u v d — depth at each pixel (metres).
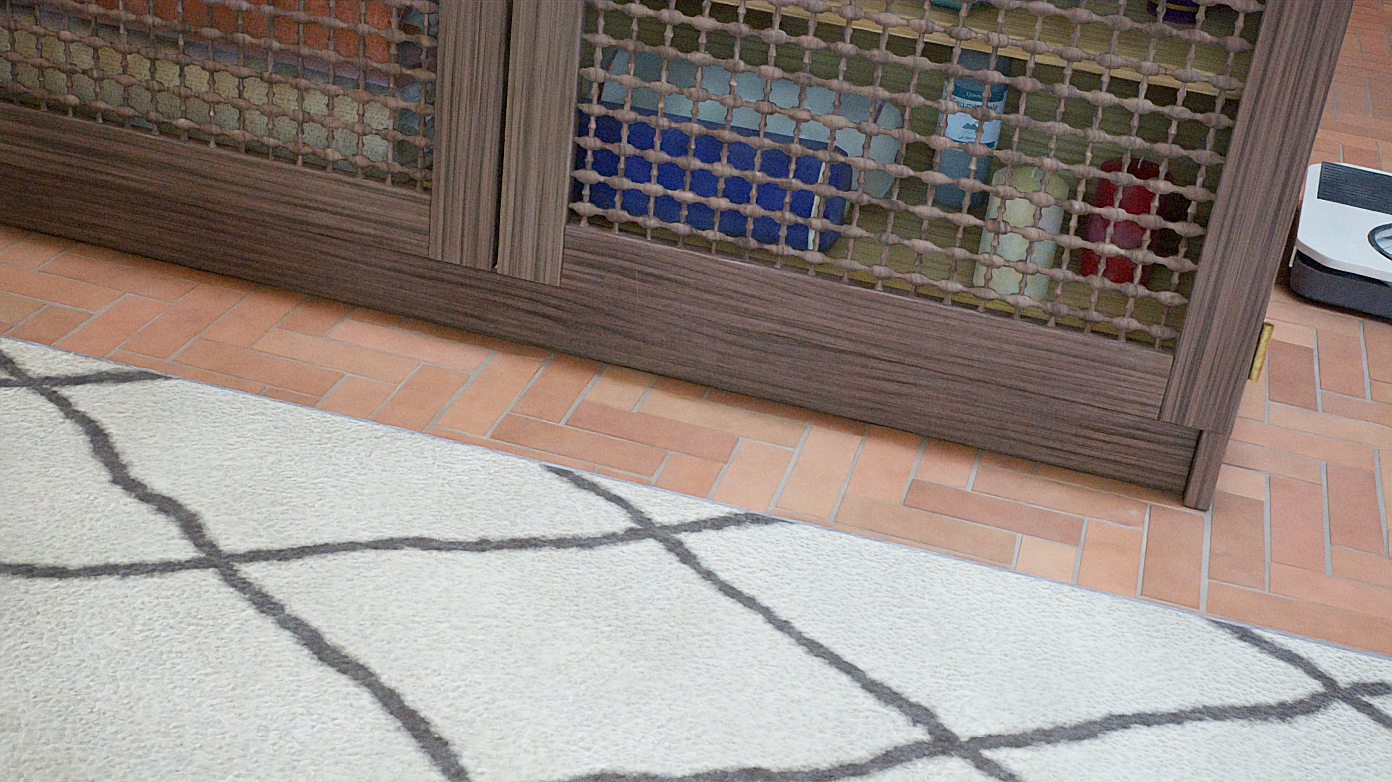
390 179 1.598
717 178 1.625
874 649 1.300
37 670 1.181
